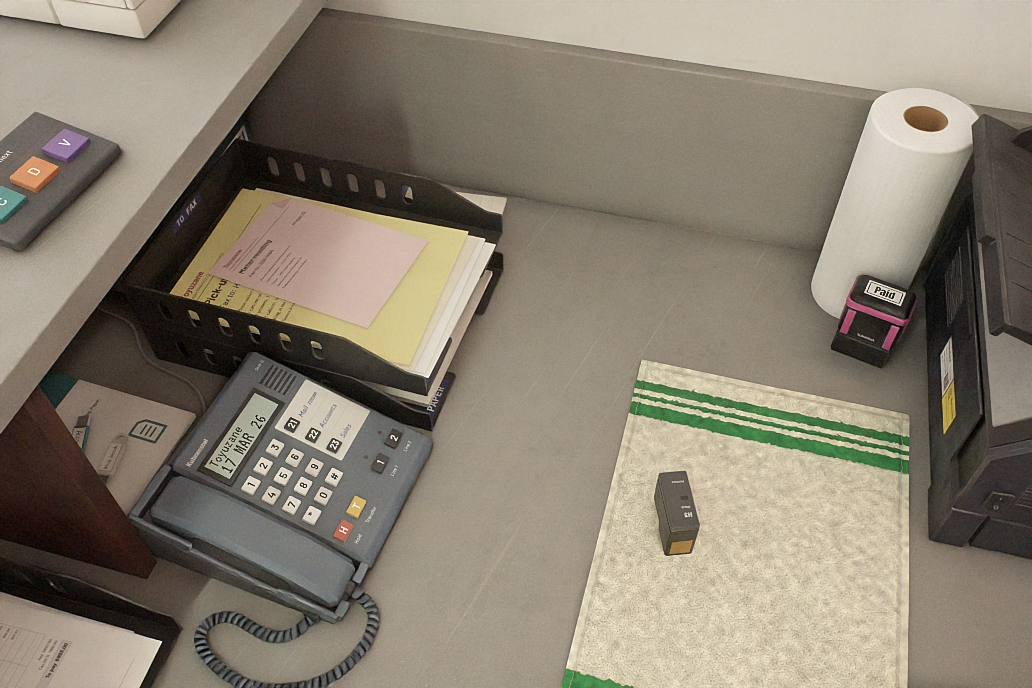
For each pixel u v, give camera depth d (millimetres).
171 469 896
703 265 1177
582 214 1240
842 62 1009
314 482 925
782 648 858
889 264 1031
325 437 955
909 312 1003
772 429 1013
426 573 912
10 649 833
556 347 1094
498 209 1236
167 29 884
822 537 929
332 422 966
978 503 857
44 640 838
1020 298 751
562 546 930
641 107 1099
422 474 985
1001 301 744
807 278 1161
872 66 1003
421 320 1022
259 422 941
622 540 929
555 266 1179
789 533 932
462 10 1089
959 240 1020
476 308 1129
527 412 1035
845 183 1028
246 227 1120
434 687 841
